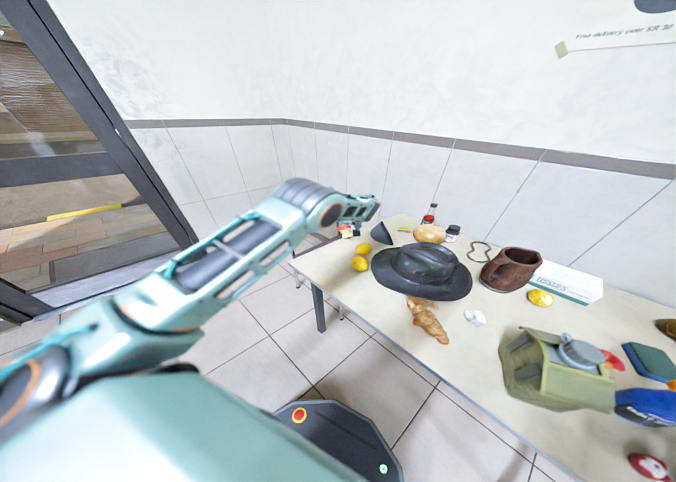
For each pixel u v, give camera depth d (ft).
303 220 1.012
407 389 3.406
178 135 4.034
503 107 2.396
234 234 5.987
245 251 0.932
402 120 3.224
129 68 3.236
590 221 2.399
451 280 2.505
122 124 3.566
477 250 3.090
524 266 2.050
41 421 0.470
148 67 3.349
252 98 4.472
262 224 1.003
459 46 2.381
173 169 4.273
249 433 0.513
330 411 2.546
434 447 2.836
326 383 3.440
